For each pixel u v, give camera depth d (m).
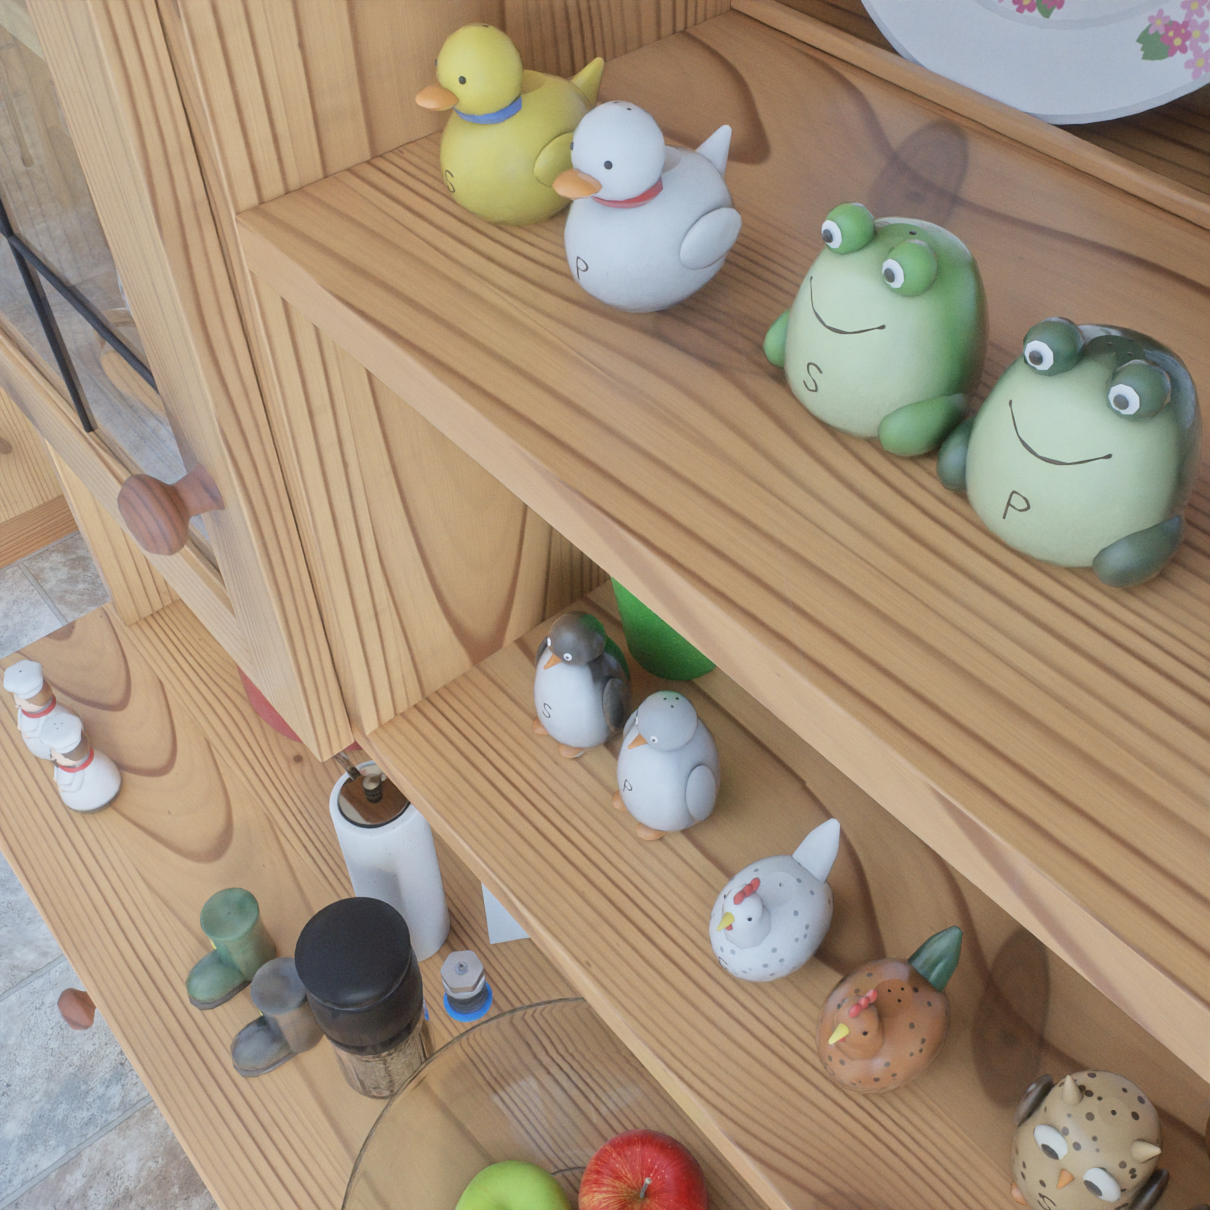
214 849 0.904
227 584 0.571
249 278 0.415
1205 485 0.310
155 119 0.377
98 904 0.877
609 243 0.339
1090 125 0.426
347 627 0.545
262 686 0.624
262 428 0.469
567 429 0.328
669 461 0.319
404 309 0.363
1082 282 0.367
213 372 0.441
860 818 0.564
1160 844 0.245
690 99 0.442
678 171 0.341
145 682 1.005
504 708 0.607
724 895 0.480
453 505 0.546
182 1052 0.807
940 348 0.299
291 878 0.888
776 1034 0.500
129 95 0.368
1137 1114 0.418
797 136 0.424
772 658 0.278
